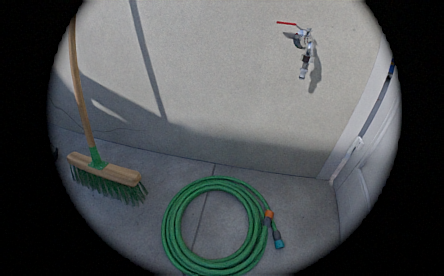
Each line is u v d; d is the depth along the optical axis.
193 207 0.581
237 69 0.520
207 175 0.713
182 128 0.699
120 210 0.536
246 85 0.543
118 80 0.626
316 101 0.527
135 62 0.570
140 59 0.560
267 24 0.436
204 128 0.676
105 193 0.554
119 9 0.475
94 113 0.761
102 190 0.548
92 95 0.698
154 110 0.673
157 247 0.447
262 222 0.516
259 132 0.637
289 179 0.710
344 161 0.806
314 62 0.465
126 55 0.561
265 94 0.548
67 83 0.692
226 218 0.552
